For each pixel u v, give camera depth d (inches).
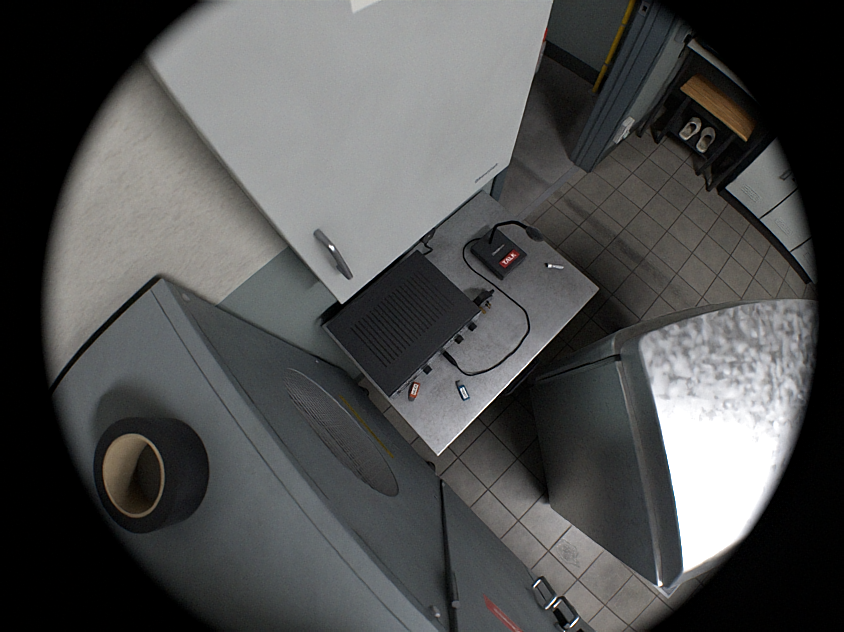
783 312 29.93
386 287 32.57
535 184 79.83
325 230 16.81
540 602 28.64
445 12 11.74
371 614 11.22
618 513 33.76
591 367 39.24
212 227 17.16
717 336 29.41
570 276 36.63
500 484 60.58
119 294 15.39
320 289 30.25
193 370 14.08
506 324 35.15
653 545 27.41
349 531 12.40
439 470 61.53
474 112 18.46
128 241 13.95
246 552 11.89
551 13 82.73
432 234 32.77
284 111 10.47
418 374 32.50
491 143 22.75
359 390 47.25
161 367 14.13
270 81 9.35
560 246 74.76
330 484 14.55
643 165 81.50
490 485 60.57
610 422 34.55
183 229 15.87
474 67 15.47
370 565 11.78
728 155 82.70
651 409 28.09
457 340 32.90
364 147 14.49
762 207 69.30
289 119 10.84
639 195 78.71
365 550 12.16
